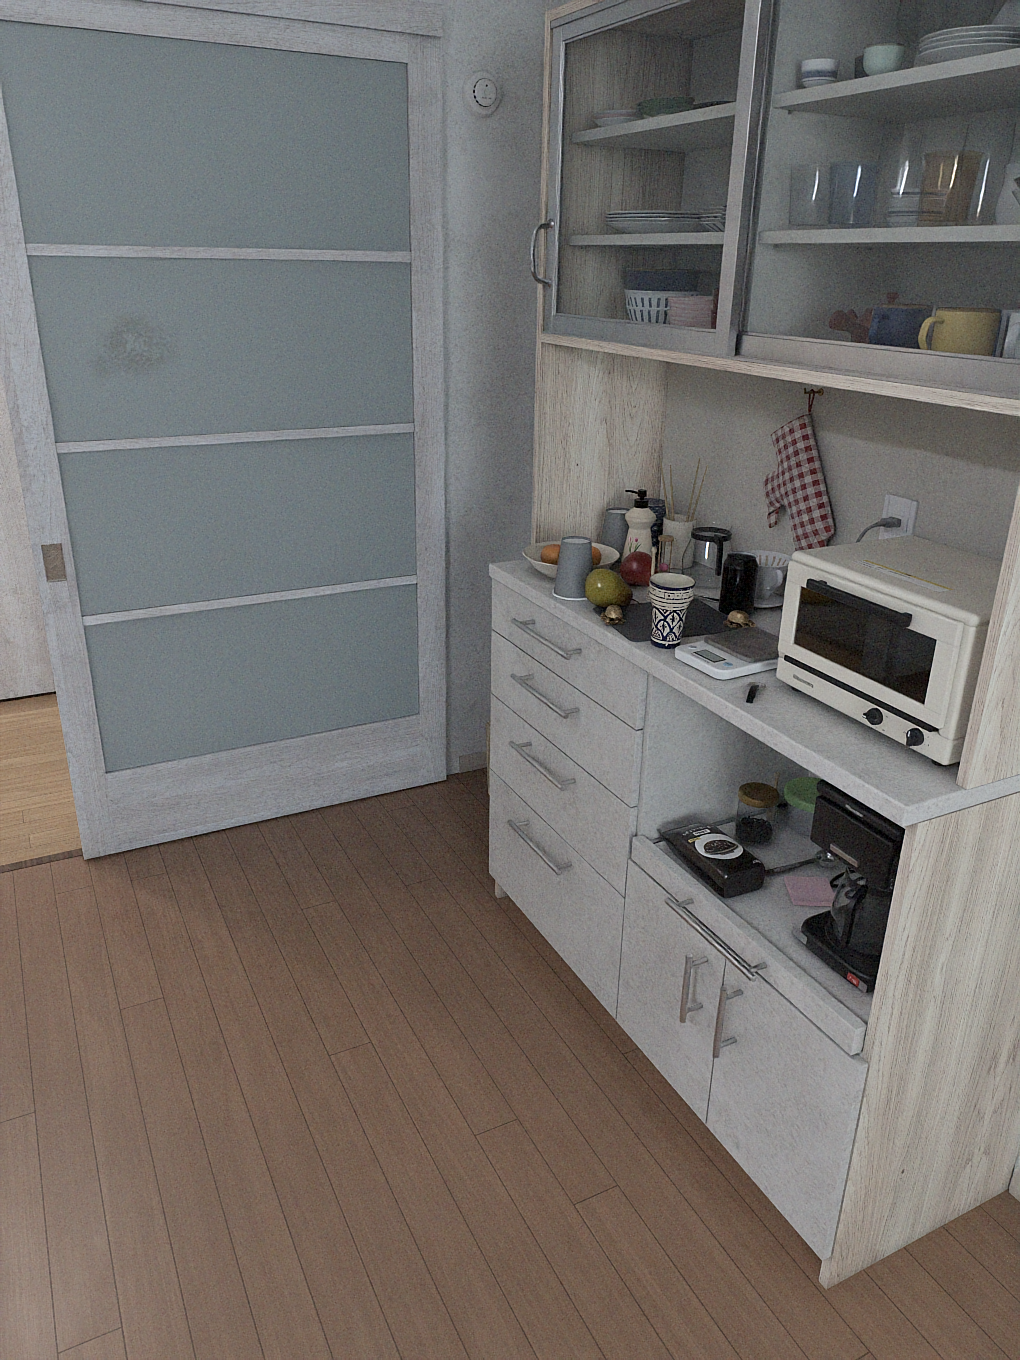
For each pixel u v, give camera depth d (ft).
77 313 7.403
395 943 7.877
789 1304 5.193
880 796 4.245
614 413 7.339
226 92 7.347
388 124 7.927
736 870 5.644
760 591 6.481
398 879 8.690
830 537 6.238
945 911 4.529
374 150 7.947
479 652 10.127
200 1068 6.631
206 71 7.244
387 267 8.307
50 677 12.115
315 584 8.984
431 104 7.980
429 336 8.626
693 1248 5.480
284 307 8.048
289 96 7.542
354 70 7.682
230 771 9.190
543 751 7.099
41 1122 6.197
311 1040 6.886
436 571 9.441
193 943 7.834
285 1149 6.041
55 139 6.976
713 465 7.141
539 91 8.461
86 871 8.721
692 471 7.367
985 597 4.349
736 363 5.144
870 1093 4.783
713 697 5.179
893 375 4.386
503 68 8.263
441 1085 6.530
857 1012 4.851
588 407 7.223
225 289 7.804
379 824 9.529
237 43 7.233
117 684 8.487
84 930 7.961
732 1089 5.641
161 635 8.513
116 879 8.618
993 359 3.957
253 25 7.240
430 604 9.534
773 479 6.439
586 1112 6.344
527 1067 6.689
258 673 9.031
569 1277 5.311
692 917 5.728
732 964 5.207
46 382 7.466
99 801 8.724
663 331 5.674
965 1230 5.611
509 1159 6.002
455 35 8.006
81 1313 5.085
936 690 4.299
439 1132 6.178
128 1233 5.505
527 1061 6.739
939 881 4.423
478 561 9.759
